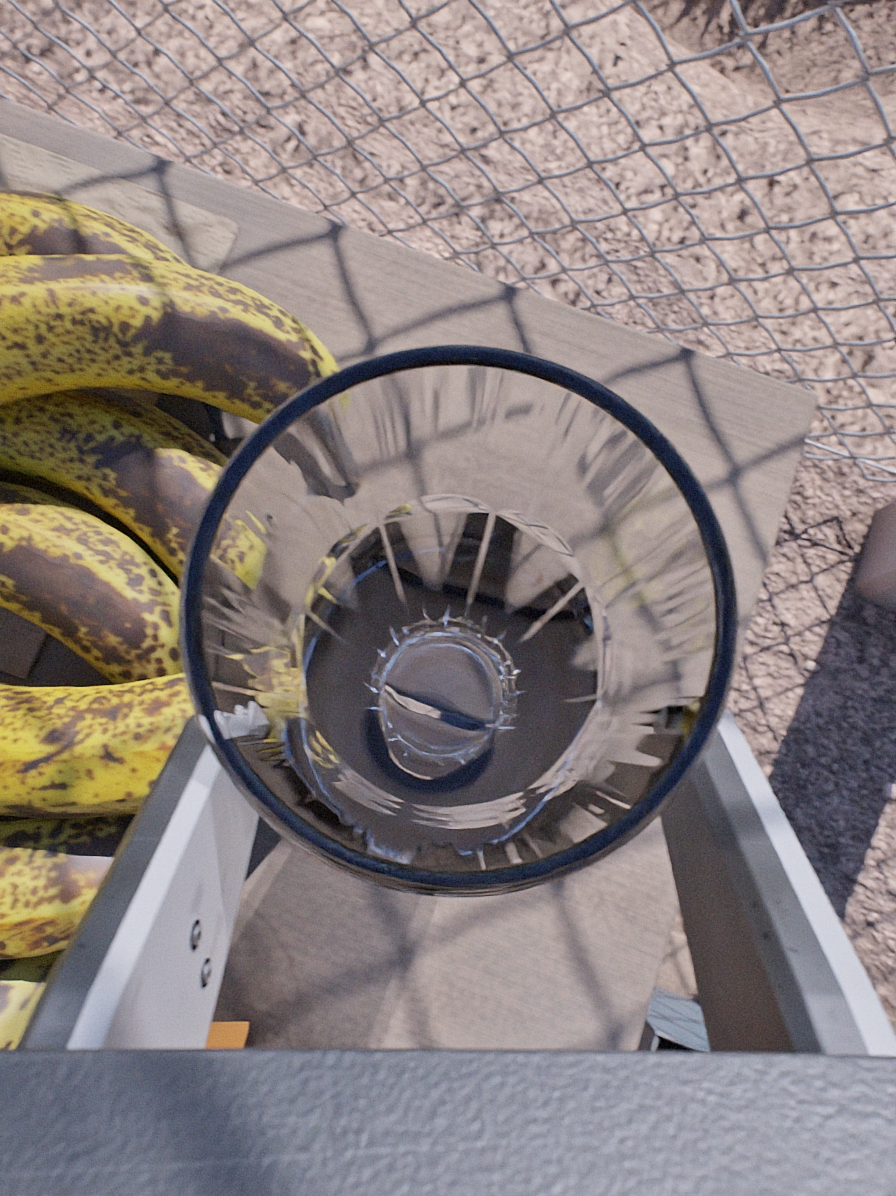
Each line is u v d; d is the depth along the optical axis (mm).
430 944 272
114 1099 62
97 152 321
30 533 252
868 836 894
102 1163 58
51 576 252
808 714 916
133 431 262
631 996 271
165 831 101
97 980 82
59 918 230
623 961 273
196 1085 63
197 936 102
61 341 234
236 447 301
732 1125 60
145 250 277
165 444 263
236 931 270
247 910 271
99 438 260
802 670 925
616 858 279
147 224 315
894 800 902
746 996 91
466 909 274
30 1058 64
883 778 906
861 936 874
